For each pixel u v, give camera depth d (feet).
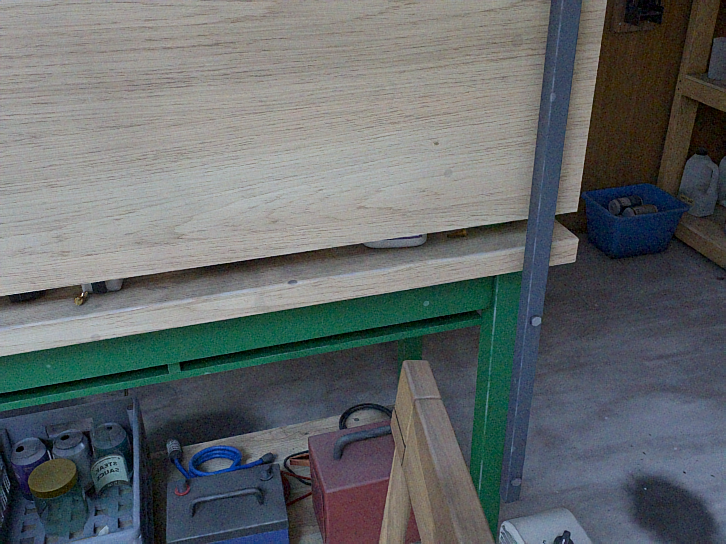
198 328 3.035
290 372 7.136
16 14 2.132
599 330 7.670
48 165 2.363
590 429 6.332
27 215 2.422
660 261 8.967
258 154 2.543
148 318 2.734
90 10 2.181
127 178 2.456
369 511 4.046
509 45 2.608
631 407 6.576
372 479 3.954
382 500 4.032
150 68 2.307
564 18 2.527
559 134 2.747
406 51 2.513
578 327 7.727
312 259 3.002
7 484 4.612
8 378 2.903
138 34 2.249
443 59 2.564
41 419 4.600
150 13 2.230
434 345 7.489
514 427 3.462
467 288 3.329
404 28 2.472
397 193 2.771
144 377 3.190
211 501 3.986
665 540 5.281
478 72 2.625
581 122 2.847
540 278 3.061
